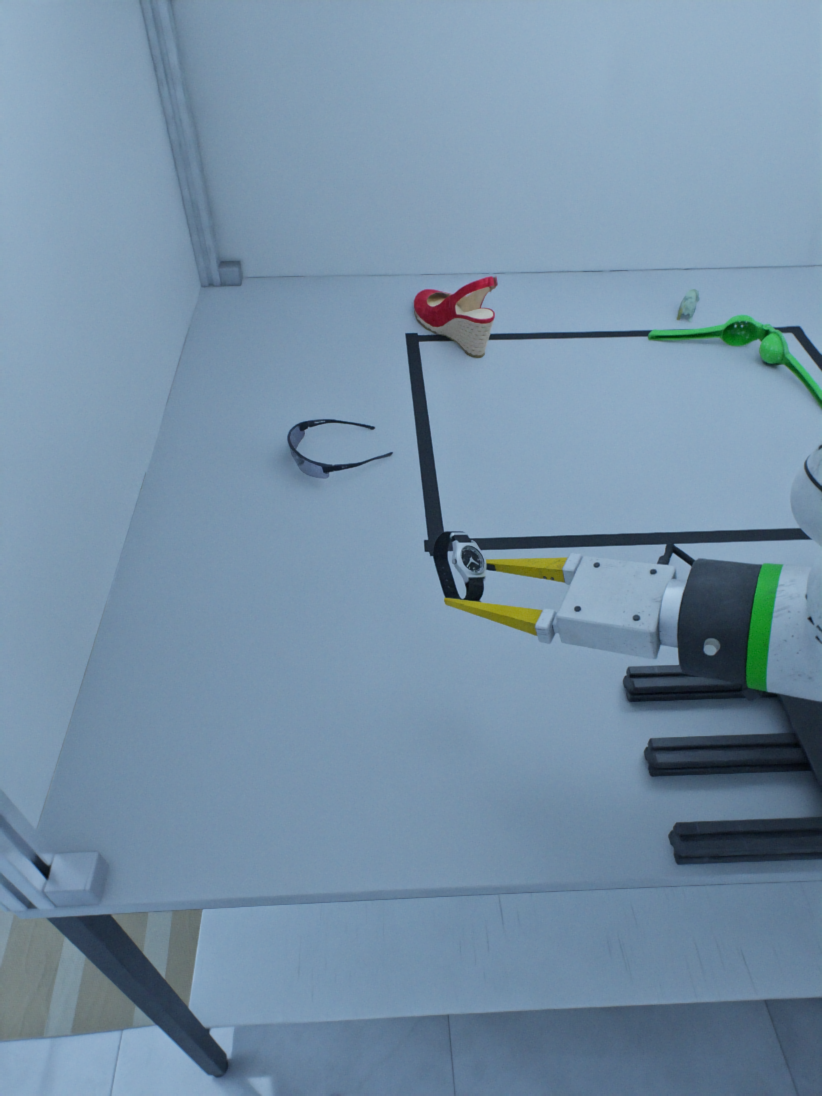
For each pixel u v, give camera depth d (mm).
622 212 1483
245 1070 1362
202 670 870
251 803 759
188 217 1411
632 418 1214
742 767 777
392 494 1084
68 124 877
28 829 641
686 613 593
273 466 1126
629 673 836
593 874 713
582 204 1468
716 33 1276
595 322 1424
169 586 959
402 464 1131
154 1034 1399
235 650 890
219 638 902
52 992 1441
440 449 1156
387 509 1062
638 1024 1414
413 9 1229
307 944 1295
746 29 1274
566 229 1502
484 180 1426
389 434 1182
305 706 838
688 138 1392
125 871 713
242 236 1481
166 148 1292
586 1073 1361
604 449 1158
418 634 908
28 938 1507
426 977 1261
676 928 1317
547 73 1304
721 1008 1434
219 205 1436
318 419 1161
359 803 760
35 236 780
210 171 1392
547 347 1362
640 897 1352
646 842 734
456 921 1321
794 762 771
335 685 857
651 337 1380
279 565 986
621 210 1480
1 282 705
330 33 1247
